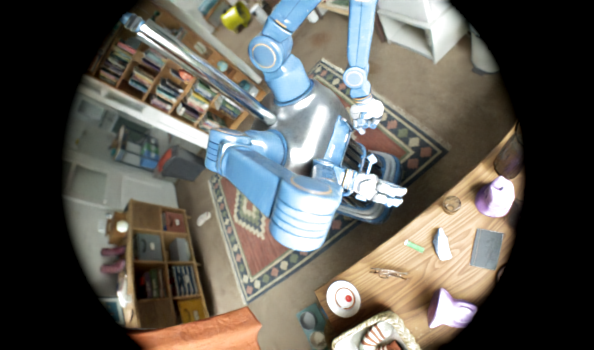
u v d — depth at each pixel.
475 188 0.492
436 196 1.160
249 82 2.435
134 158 3.896
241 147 0.450
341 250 1.397
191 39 1.930
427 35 1.302
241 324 0.492
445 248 0.478
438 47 1.271
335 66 1.953
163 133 4.355
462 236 0.479
